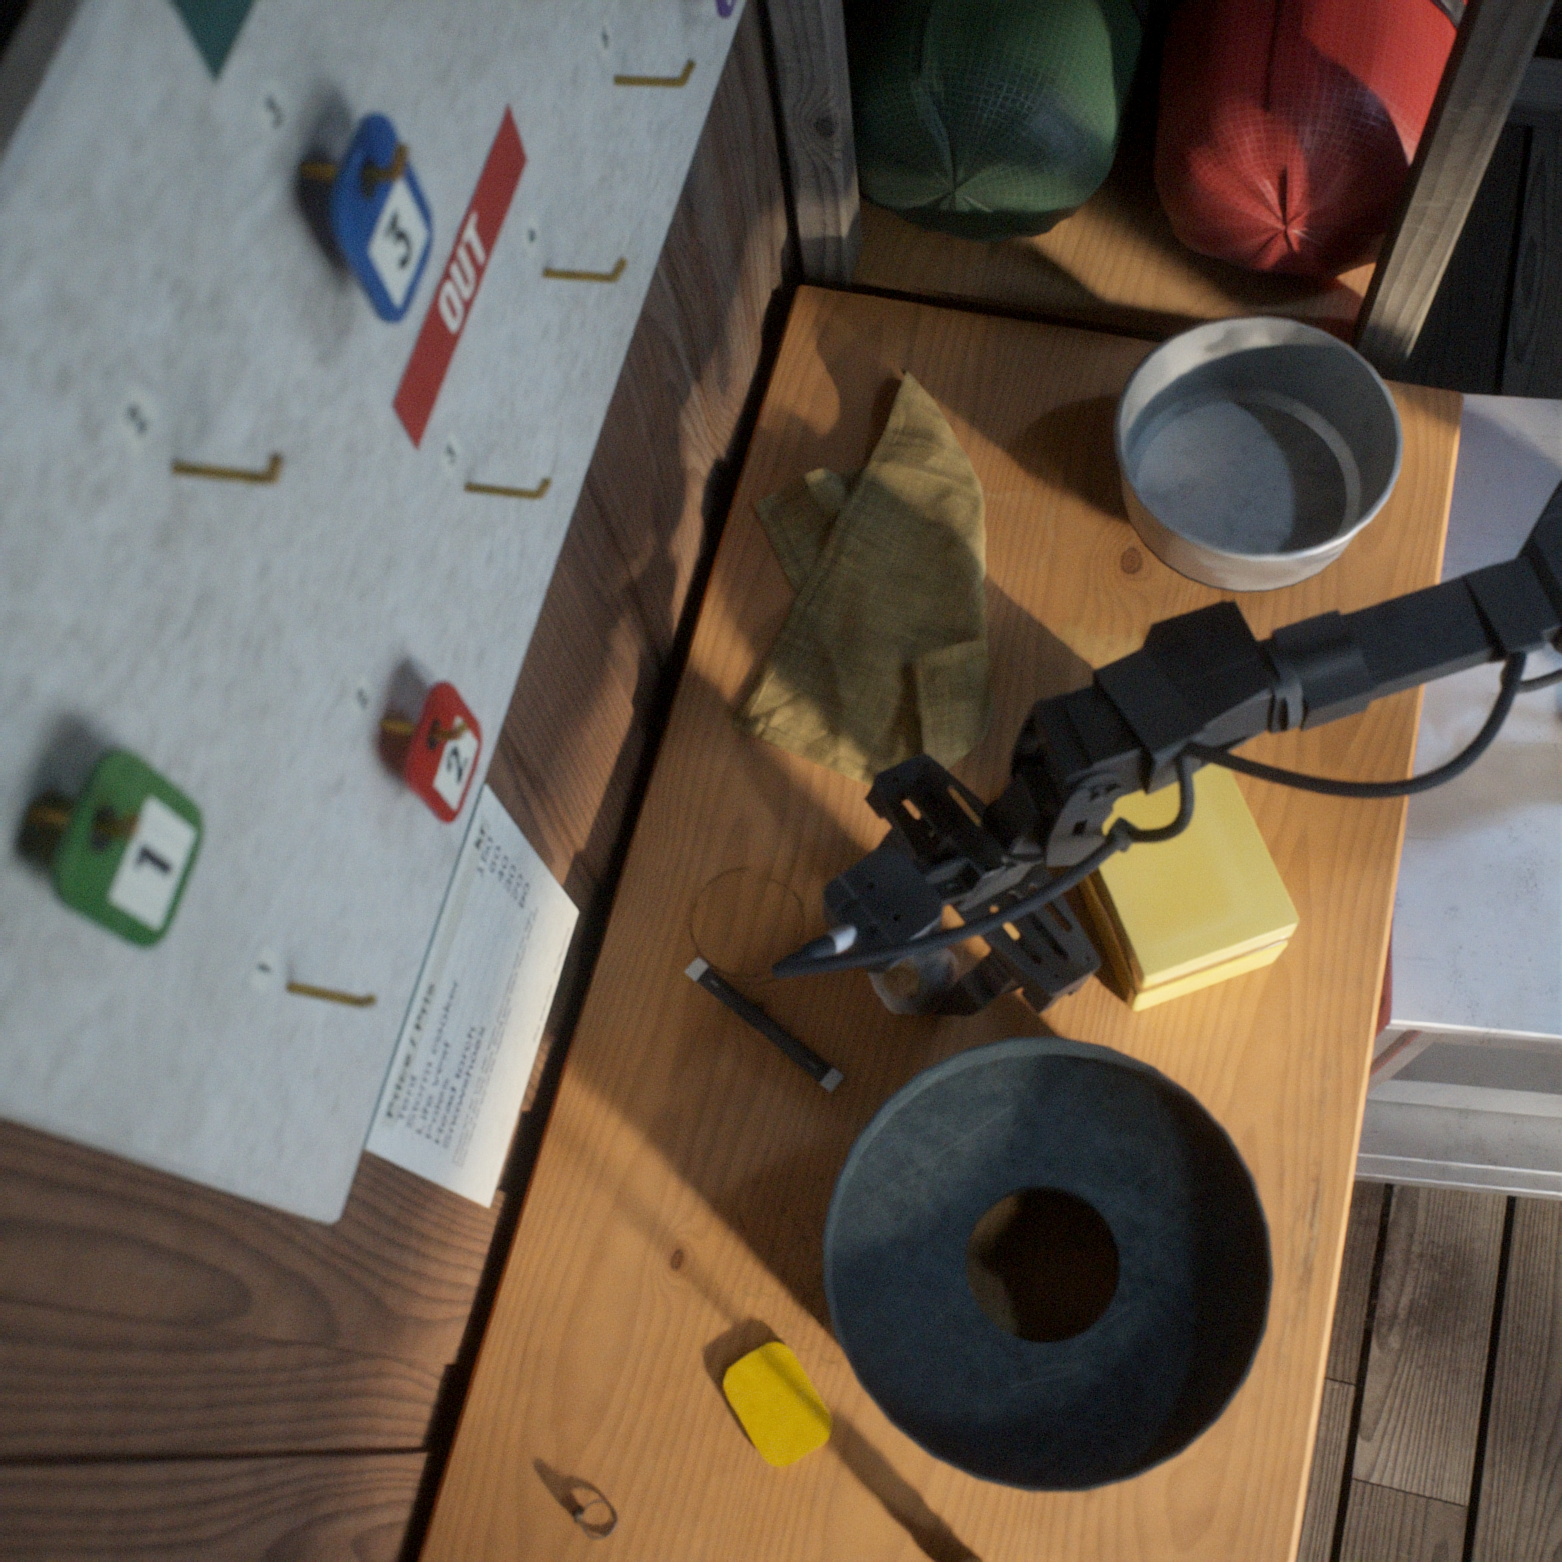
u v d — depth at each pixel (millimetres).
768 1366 937
